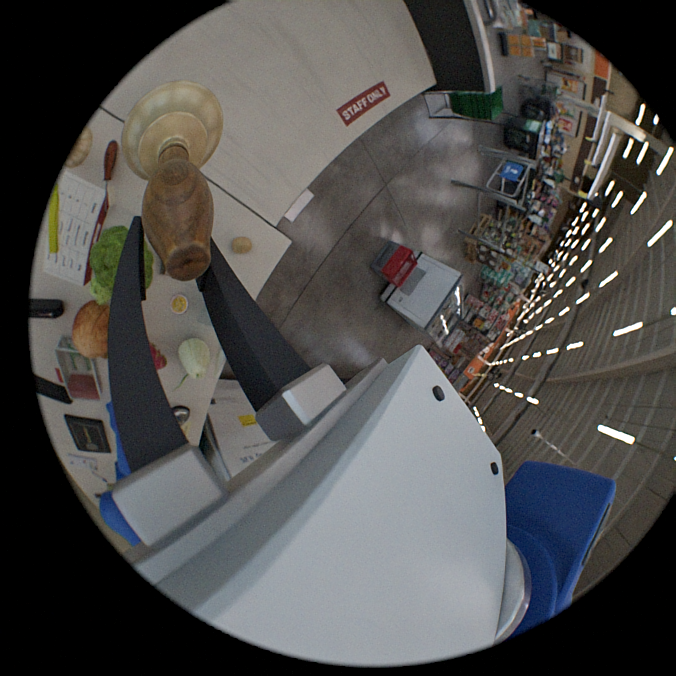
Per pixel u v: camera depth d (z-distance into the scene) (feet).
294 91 0.742
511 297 26.879
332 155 1.334
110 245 0.347
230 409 3.751
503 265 22.208
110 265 0.365
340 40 0.518
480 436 0.229
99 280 0.328
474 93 2.762
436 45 0.717
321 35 0.424
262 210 1.243
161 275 0.861
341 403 0.184
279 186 1.219
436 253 10.807
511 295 26.905
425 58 0.925
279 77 0.593
